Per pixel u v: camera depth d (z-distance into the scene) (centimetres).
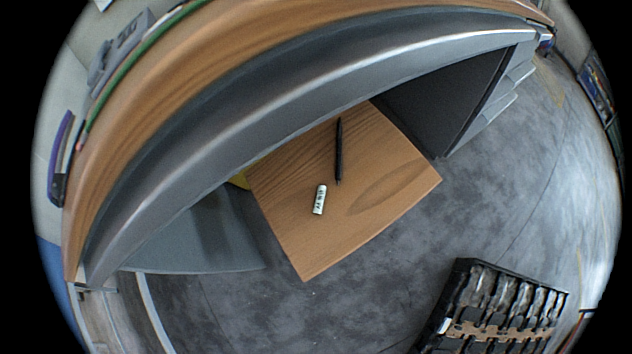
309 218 33.2
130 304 71.0
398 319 59.8
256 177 37.4
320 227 32.5
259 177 37.3
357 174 34.7
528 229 58.7
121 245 7.4
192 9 6.6
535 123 75.6
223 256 50.7
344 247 30.8
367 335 59.2
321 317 64.5
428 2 6.7
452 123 55.0
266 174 37.3
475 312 42.8
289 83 7.7
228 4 5.1
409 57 8.5
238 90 8.1
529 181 66.2
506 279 44.5
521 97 83.8
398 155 34.8
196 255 39.3
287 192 35.4
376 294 65.0
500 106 45.0
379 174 34.1
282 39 6.4
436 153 73.4
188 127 8.0
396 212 31.5
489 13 9.9
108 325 58.9
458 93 45.0
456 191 73.3
